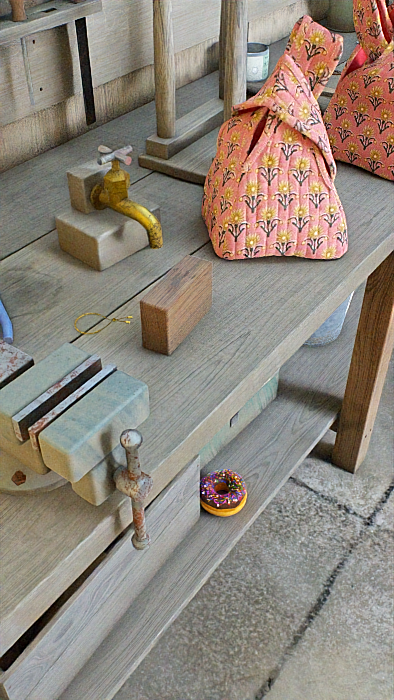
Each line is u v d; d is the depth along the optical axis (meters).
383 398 1.891
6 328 0.812
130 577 1.196
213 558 1.322
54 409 0.563
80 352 0.618
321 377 1.710
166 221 1.025
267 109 0.887
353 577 1.476
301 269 0.927
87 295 0.883
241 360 0.786
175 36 1.347
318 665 1.333
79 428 0.547
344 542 1.543
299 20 0.850
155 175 1.140
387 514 1.600
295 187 0.897
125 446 0.549
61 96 1.169
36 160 1.184
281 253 0.926
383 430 1.801
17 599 0.562
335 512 1.605
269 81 0.851
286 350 0.830
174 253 0.958
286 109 0.857
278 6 1.602
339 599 1.438
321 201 0.905
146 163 1.148
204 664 1.335
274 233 0.912
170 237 0.991
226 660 1.341
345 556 1.515
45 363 0.607
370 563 1.502
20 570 0.582
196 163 1.124
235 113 0.913
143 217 0.880
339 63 1.562
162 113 1.102
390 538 1.551
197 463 1.267
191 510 1.333
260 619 1.405
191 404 0.732
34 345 0.808
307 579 1.473
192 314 0.811
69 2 1.069
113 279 0.911
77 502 0.636
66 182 1.121
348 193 1.089
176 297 0.762
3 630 0.552
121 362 0.784
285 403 1.641
